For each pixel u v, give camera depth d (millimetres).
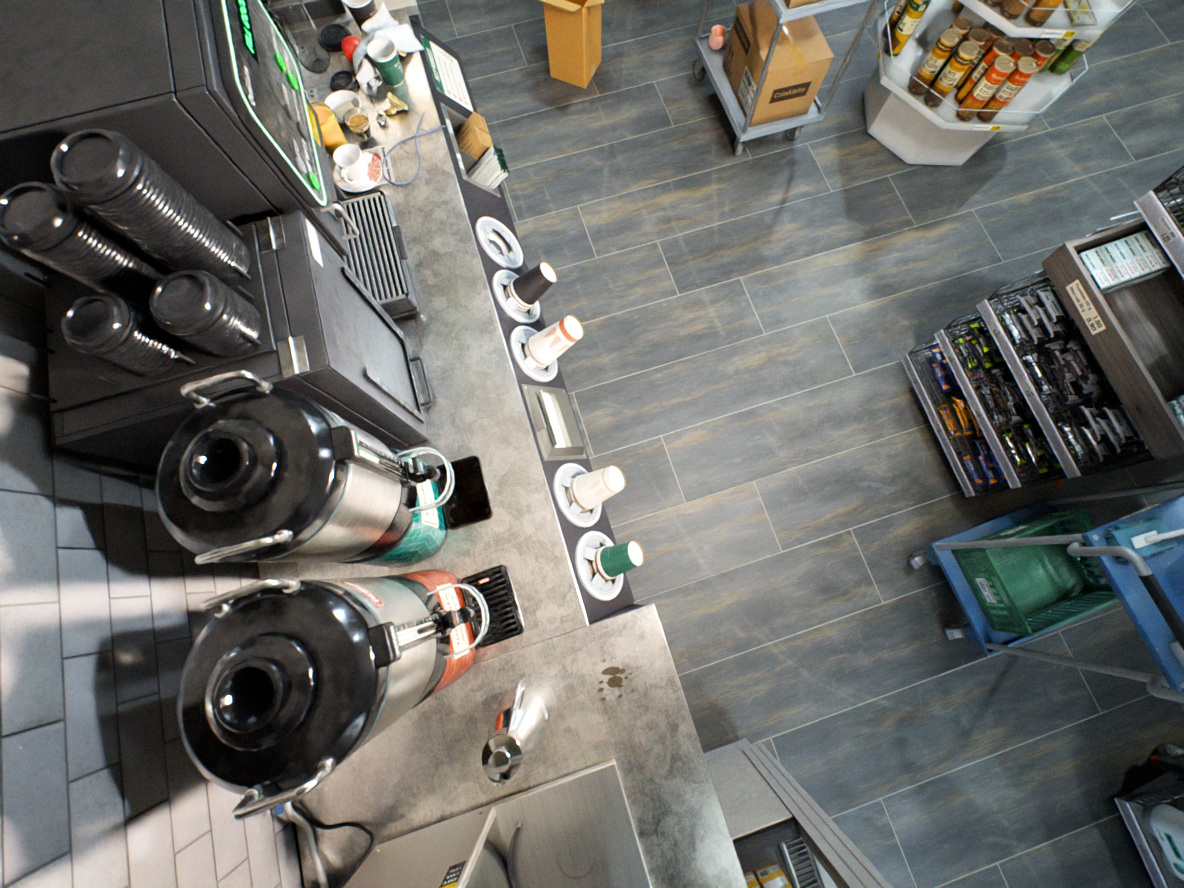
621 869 970
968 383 1865
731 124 2403
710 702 1936
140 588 843
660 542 2087
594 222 2476
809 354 2299
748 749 1717
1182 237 1189
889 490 2142
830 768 1879
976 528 1905
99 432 744
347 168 1337
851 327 2333
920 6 2084
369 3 1445
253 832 917
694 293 2377
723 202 2504
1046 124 2624
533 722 913
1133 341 1401
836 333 2325
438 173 1415
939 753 1892
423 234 1365
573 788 1004
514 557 1151
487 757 808
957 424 2051
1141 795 1665
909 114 2384
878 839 1822
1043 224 2472
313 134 1018
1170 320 1390
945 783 1867
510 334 1349
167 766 798
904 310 2355
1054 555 1870
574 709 1071
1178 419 1317
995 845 1817
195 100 663
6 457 702
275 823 976
